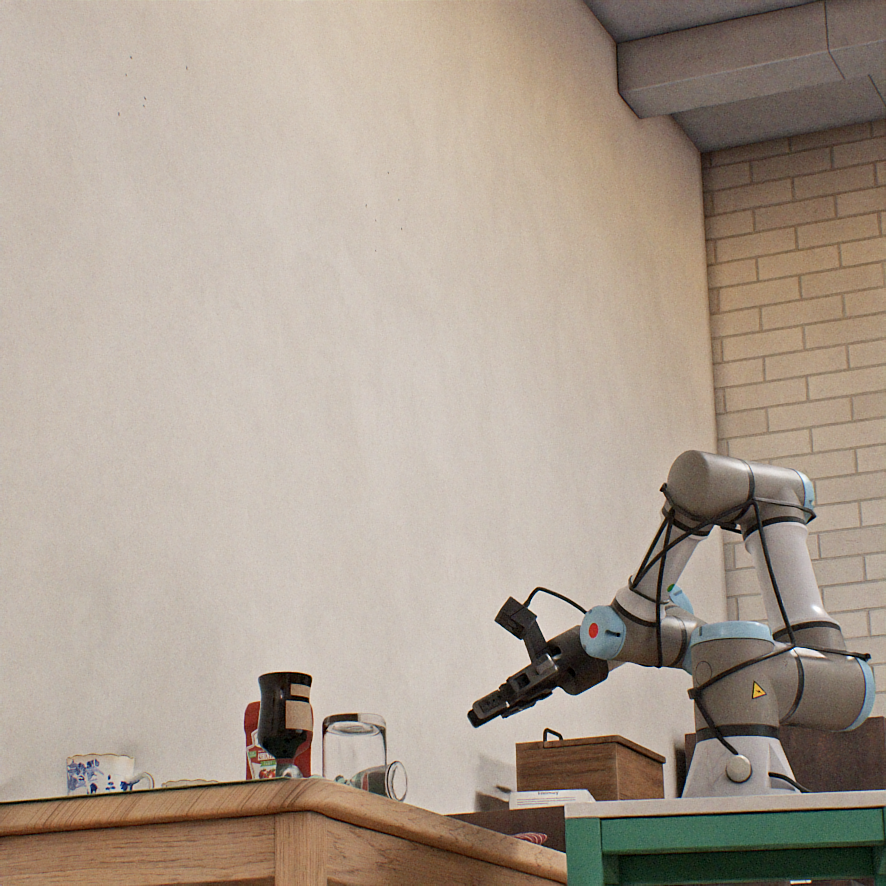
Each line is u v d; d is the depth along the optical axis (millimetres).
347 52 3796
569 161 4852
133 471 2937
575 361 4701
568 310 4704
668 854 2544
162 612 2956
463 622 3925
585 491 4643
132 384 2966
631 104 5326
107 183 2979
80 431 2828
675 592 2792
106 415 2893
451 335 4062
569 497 4544
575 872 2260
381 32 3951
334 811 2231
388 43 3974
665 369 5319
